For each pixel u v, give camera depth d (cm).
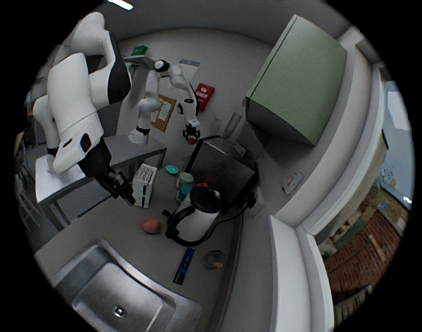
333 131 21.4
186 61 91.0
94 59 94.2
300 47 16.9
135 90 119.2
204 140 66.8
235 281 25.9
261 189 57.7
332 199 23.3
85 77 5.4
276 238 25.6
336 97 19.7
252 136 104.3
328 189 26.0
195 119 75.2
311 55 16.7
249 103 37.8
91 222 21.7
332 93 19.9
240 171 64.7
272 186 49.4
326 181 25.7
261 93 29.7
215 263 28.7
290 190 32.9
